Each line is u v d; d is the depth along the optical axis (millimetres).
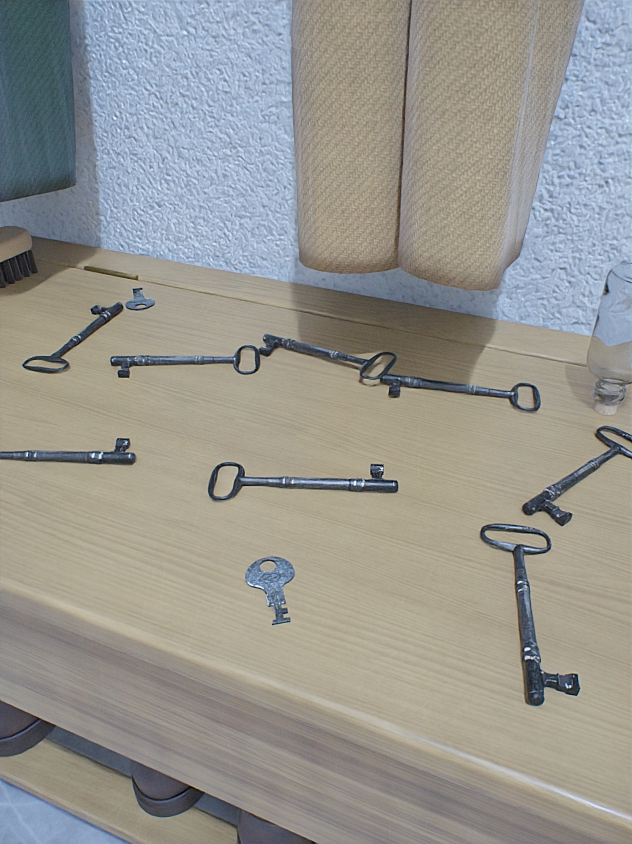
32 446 477
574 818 290
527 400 519
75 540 405
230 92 626
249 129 637
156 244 744
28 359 564
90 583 379
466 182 401
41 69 585
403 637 350
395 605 367
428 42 381
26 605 381
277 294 664
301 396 524
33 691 500
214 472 447
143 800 613
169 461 463
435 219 418
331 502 430
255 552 397
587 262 582
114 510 425
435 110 393
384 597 371
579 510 424
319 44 417
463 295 639
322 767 399
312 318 625
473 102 382
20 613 446
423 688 327
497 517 419
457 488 441
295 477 440
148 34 628
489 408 511
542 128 466
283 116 618
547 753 302
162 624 357
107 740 494
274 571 383
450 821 376
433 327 610
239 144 648
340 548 399
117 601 369
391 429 491
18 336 600
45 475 452
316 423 497
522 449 472
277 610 362
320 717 325
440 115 392
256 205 674
